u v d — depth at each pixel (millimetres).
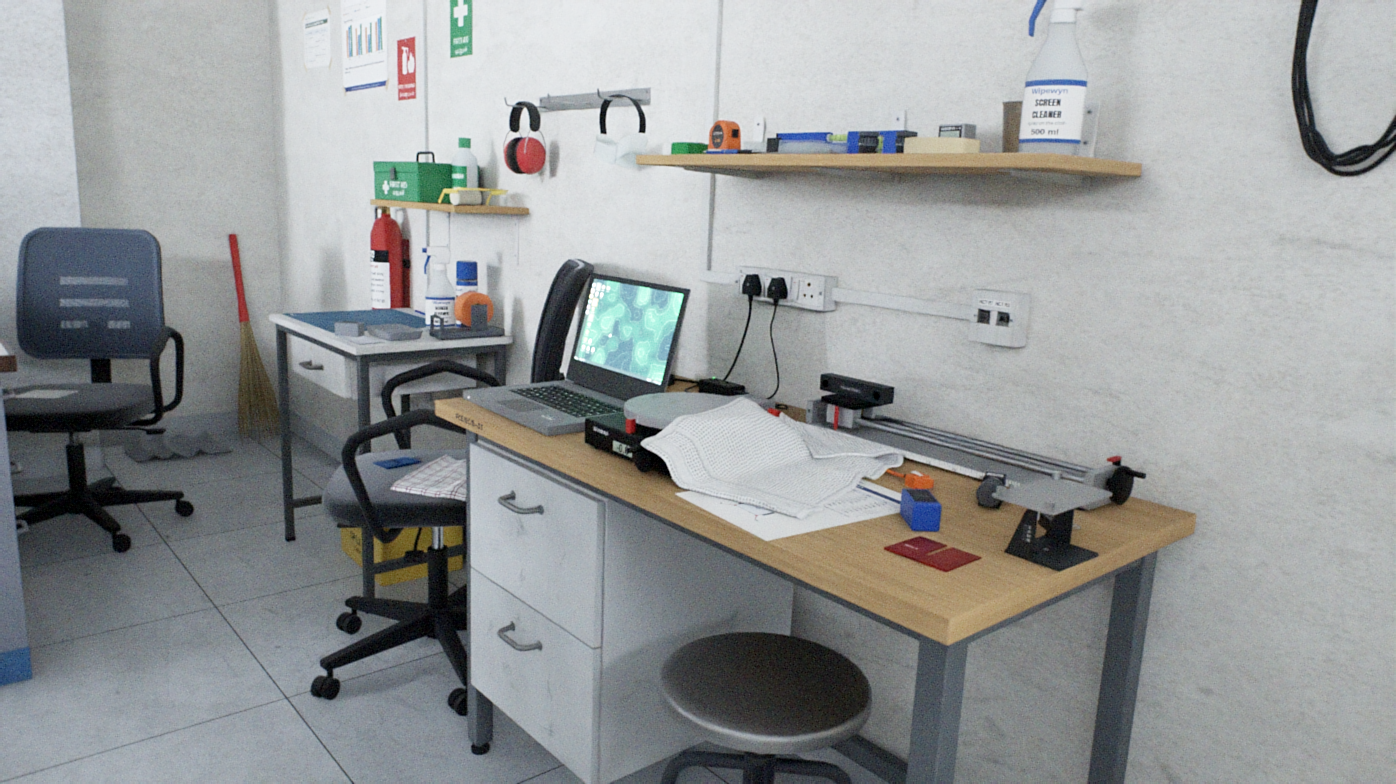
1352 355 1216
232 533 3188
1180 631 1417
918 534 1230
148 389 3213
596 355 1958
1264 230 1279
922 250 1701
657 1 2192
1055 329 1522
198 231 4203
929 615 1001
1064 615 1558
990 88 1569
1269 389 1293
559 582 1645
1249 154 1285
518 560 1749
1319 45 1211
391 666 2361
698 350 2200
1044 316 1534
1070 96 1316
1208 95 1316
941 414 1704
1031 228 1537
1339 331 1225
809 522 1256
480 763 1981
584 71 2438
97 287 3306
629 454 1481
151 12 3945
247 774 1911
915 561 1137
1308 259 1243
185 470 3839
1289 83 1241
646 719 1686
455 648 2245
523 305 2783
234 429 4437
